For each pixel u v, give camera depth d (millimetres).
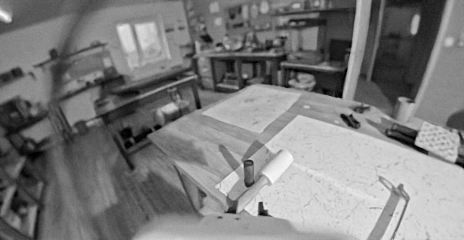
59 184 1812
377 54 4147
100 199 1546
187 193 971
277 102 884
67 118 3065
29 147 2385
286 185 428
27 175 2023
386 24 4427
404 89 2903
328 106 777
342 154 486
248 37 2819
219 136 678
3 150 1818
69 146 2726
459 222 221
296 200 384
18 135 2423
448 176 318
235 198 419
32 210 1307
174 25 4032
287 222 152
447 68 1219
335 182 405
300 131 627
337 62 2047
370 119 628
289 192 408
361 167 427
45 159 2448
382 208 312
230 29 3337
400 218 265
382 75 3869
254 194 394
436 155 390
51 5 1728
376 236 268
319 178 426
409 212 283
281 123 697
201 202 1058
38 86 2473
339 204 350
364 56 3791
